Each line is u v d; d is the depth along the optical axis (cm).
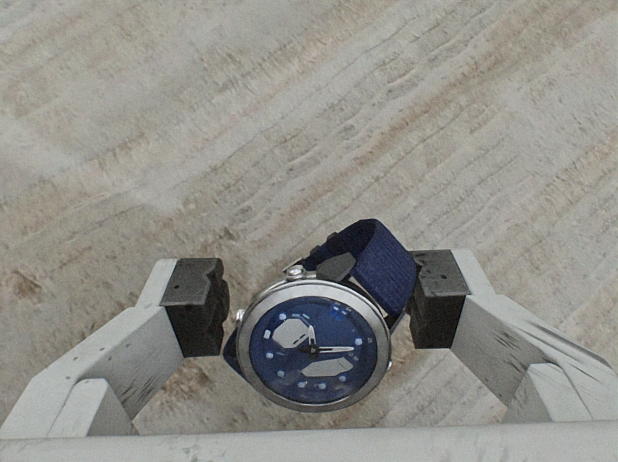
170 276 8.6
